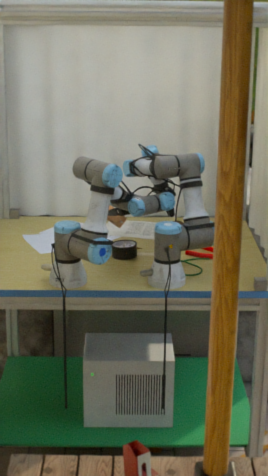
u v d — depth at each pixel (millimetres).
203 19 2453
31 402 3254
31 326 3832
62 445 2973
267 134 3031
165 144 3427
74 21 2442
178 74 3326
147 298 2739
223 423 1189
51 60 3300
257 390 2854
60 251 2711
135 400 3050
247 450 2976
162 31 3279
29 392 3330
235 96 1037
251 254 3067
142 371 3012
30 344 3861
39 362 3584
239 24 1008
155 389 3036
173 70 3322
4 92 3287
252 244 3177
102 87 3353
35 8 3185
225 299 1125
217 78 3347
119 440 3001
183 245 2726
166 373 3016
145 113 3376
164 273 2725
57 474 1956
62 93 3348
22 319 3821
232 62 1025
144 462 1878
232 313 1135
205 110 3377
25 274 2847
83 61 3300
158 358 3019
